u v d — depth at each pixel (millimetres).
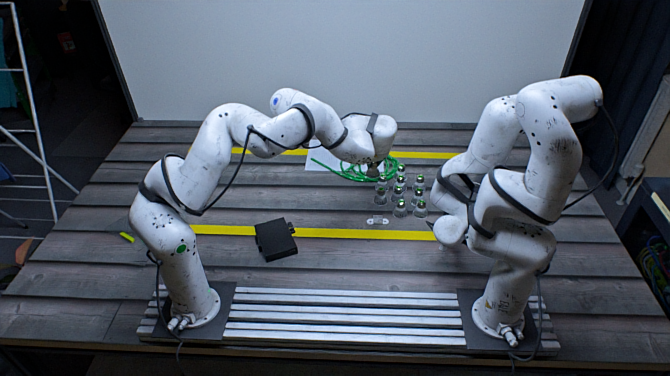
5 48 2999
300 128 936
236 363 1635
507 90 1778
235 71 1790
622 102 2501
